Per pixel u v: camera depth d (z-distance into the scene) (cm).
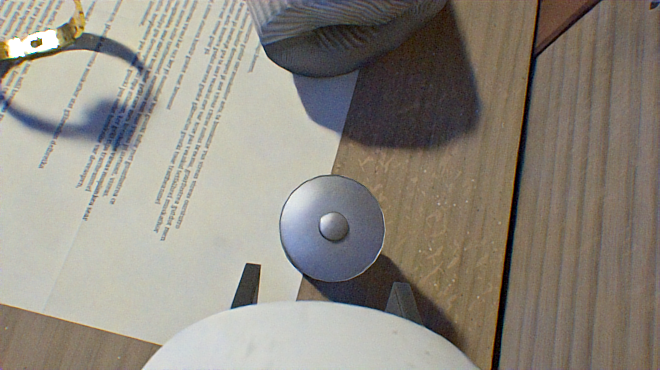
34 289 15.4
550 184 16.9
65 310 15.3
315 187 11.2
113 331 15.3
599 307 12.5
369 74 19.0
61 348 15.1
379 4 14.1
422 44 19.6
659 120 12.1
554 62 19.1
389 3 14.1
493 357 17.8
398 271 16.9
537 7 21.8
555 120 17.7
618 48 14.8
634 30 14.2
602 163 14.1
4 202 16.0
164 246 16.2
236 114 17.8
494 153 18.6
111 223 16.2
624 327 11.4
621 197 12.8
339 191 11.2
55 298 15.4
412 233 17.4
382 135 18.3
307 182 11.2
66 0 18.3
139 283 15.8
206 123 17.6
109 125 17.2
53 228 16.0
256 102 18.0
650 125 12.4
